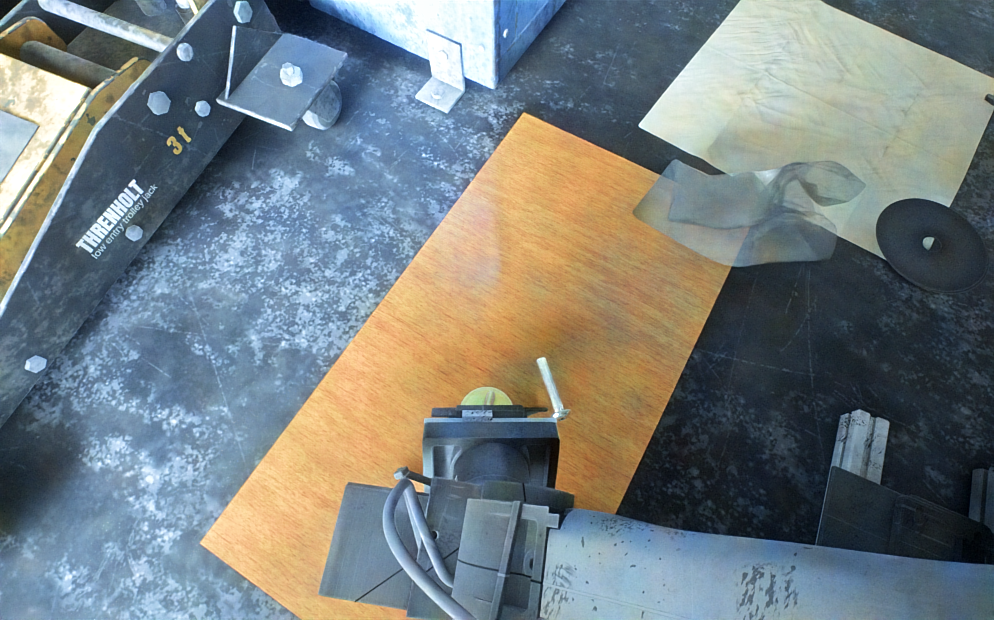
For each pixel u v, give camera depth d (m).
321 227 0.606
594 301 0.571
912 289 0.583
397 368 0.539
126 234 0.526
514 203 0.621
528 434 0.377
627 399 0.529
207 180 0.631
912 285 0.585
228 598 0.456
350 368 0.538
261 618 0.451
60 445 0.506
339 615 0.451
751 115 0.679
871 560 0.140
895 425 0.523
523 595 0.214
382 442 0.509
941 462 0.509
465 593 0.225
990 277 0.590
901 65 0.717
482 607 0.216
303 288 0.575
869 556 0.142
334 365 0.539
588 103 0.686
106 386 0.530
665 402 0.528
